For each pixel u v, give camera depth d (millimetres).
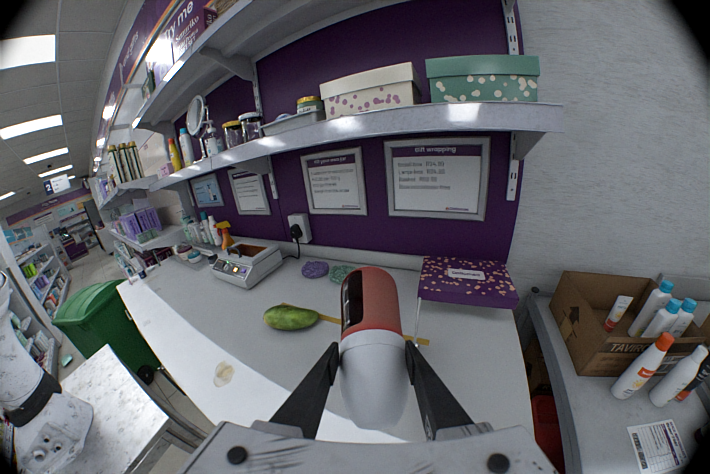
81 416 174
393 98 322
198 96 607
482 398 282
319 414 97
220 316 570
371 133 332
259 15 369
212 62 516
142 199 1619
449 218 569
